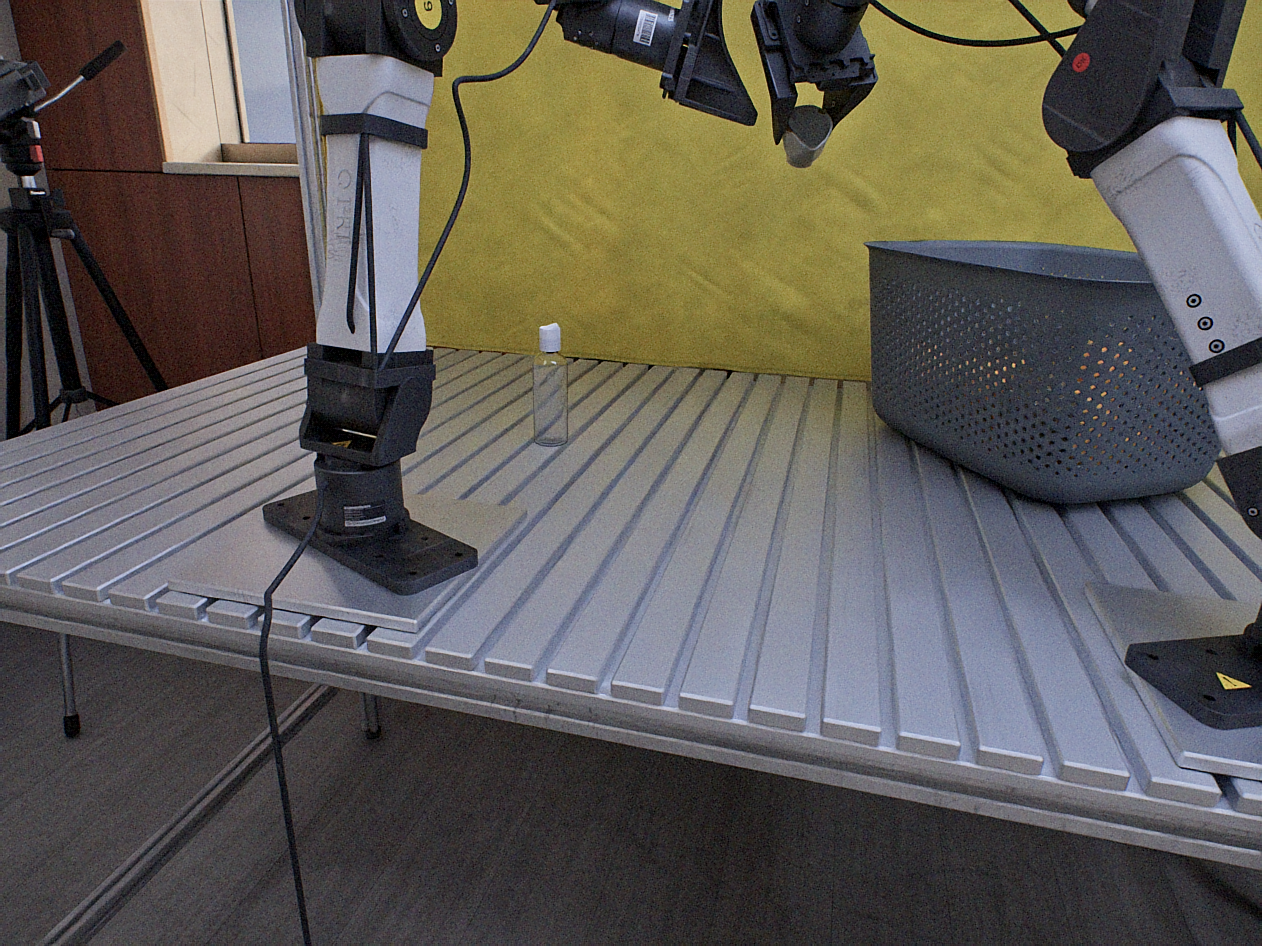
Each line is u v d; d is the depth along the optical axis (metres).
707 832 1.426
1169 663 0.477
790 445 0.906
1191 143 0.467
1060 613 0.593
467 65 1.193
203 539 0.650
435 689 0.539
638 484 0.784
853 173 1.106
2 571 0.594
